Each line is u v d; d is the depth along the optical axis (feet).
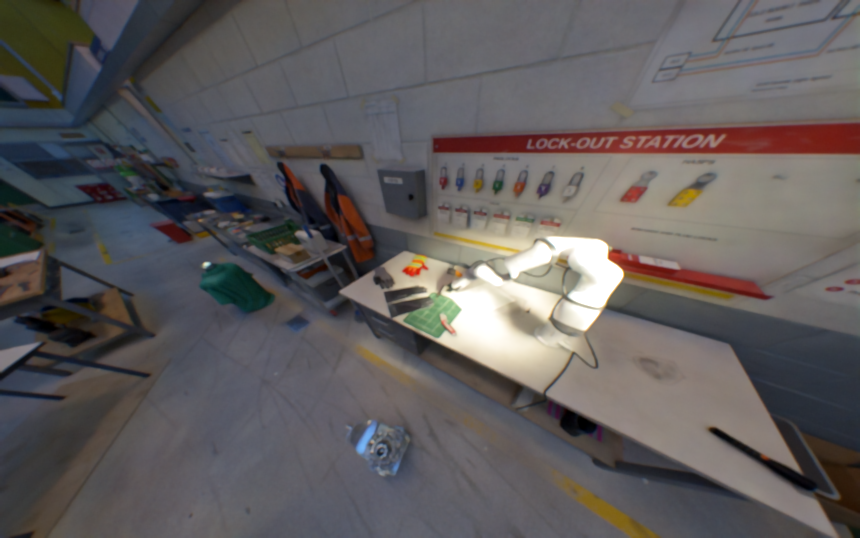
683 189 1.926
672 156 1.853
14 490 3.519
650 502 3.156
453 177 3.118
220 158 7.385
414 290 3.860
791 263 1.933
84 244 12.621
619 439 3.359
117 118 10.824
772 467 1.701
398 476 3.500
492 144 2.533
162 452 3.894
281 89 3.711
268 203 8.067
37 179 19.319
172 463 3.753
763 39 1.332
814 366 2.454
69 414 4.501
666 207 2.112
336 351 5.605
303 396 4.651
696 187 1.868
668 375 2.414
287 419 4.279
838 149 1.439
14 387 5.082
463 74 2.241
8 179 18.219
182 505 3.310
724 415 2.064
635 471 2.772
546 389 2.314
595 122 1.982
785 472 1.655
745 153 1.645
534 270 3.609
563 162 2.293
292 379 4.992
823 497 3.039
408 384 4.787
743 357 2.803
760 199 1.766
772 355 2.601
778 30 1.291
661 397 2.222
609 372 2.469
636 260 2.402
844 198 1.558
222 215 8.331
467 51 2.098
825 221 1.674
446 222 3.727
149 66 5.511
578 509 3.124
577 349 2.741
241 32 3.325
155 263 10.224
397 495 3.315
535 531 2.968
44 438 4.141
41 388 5.035
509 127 2.361
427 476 3.487
